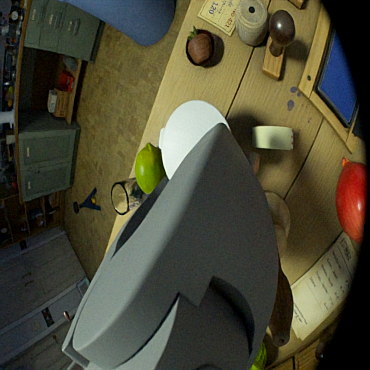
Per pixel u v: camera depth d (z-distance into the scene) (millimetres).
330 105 80
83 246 2334
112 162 1502
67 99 1675
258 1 95
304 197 127
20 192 1459
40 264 2149
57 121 1672
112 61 1308
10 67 1051
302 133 121
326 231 102
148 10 712
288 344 133
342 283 72
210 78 194
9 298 1478
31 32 816
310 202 121
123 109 1304
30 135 1292
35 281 1908
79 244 2442
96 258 2087
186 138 143
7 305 1392
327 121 90
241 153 75
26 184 1507
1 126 1336
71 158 1913
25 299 1632
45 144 1506
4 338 1077
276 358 146
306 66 95
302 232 131
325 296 94
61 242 2653
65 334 1699
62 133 1618
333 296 82
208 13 168
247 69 156
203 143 65
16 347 1114
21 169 1362
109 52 1317
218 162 51
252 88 158
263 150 162
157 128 268
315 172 113
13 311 1406
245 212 51
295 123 126
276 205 147
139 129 1222
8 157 1348
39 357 1270
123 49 1199
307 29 81
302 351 102
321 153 104
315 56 82
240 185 55
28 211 2266
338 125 76
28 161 1410
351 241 68
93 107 1596
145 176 233
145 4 671
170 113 247
